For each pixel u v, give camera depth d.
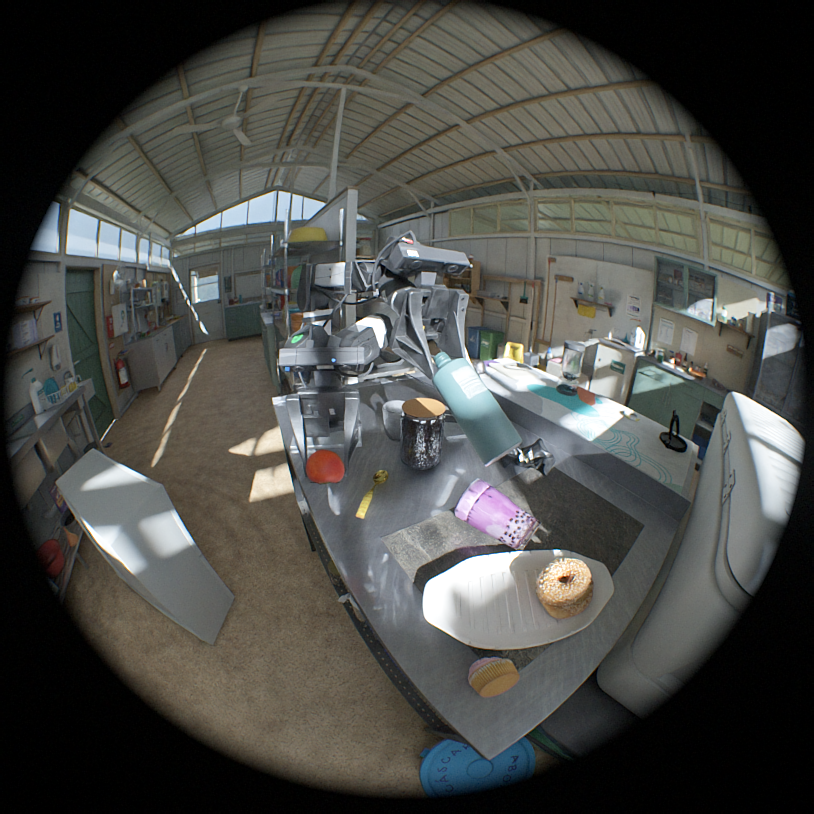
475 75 1.420
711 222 1.277
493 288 4.696
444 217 5.274
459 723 0.163
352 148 3.808
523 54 0.853
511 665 0.217
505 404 0.949
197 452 2.116
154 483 0.695
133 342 2.816
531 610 0.327
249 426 2.616
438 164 3.921
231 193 4.801
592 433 0.850
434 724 0.355
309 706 0.541
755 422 0.255
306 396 0.425
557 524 0.507
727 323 1.330
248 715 0.399
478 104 1.997
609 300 2.875
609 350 2.646
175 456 2.005
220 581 0.926
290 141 3.328
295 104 2.080
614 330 2.918
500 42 0.784
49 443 0.622
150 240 3.338
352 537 0.499
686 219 1.707
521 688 0.202
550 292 3.666
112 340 2.293
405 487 0.641
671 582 0.256
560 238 3.285
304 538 1.472
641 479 0.533
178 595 0.625
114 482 0.623
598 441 0.802
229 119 1.213
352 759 0.311
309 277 0.651
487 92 1.682
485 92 1.711
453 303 0.435
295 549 1.387
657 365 2.105
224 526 1.439
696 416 1.714
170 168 2.013
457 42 0.926
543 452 0.700
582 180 2.725
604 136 1.507
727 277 1.251
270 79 1.183
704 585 0.127
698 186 0.965
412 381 1.262
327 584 1.200
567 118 1.588
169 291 5.176
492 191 4.348
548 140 2.174
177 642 0.598
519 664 0.243
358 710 0.563
